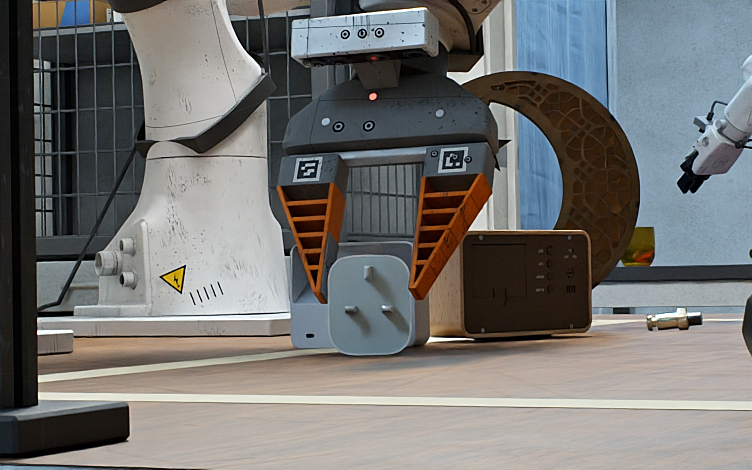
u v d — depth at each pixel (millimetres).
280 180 1189
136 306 1615
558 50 4444
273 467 482
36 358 562
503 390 775
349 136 1182
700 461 477
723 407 654
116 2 1615
